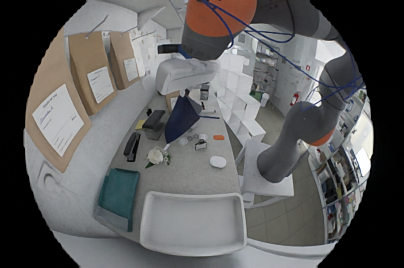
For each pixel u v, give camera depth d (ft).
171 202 0.781
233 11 0.190
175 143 1.299
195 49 0.465
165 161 1.106
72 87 0.178
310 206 2.000
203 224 0.647
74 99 0.218
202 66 0.712
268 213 2.568
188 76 0.716
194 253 0.398
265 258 0.259
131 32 0.787
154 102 2.147
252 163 1.729
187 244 0.505
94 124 0.738
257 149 1.966
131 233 0.493
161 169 1.031
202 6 0.193
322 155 2.987
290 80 5.833
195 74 0.748
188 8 0.226
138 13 0.612
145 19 0.781
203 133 1.439
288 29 0.182
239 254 0.502
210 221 0.666
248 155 1.862
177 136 1.203
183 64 0.585
